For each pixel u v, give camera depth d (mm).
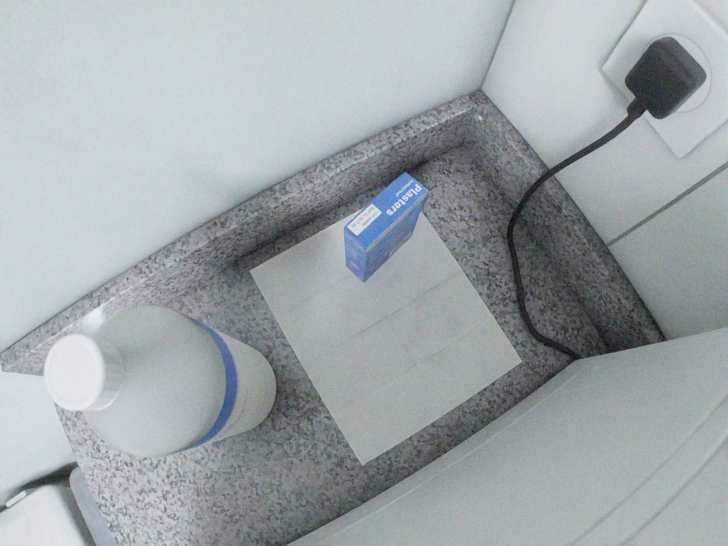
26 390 412
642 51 204
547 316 398
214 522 343
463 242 418
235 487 353
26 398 429
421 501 262
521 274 410
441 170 440
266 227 379
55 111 171
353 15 227
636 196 281
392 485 356
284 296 401
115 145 216
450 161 443
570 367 358
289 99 270
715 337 189
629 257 321
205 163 281
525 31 289
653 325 325
